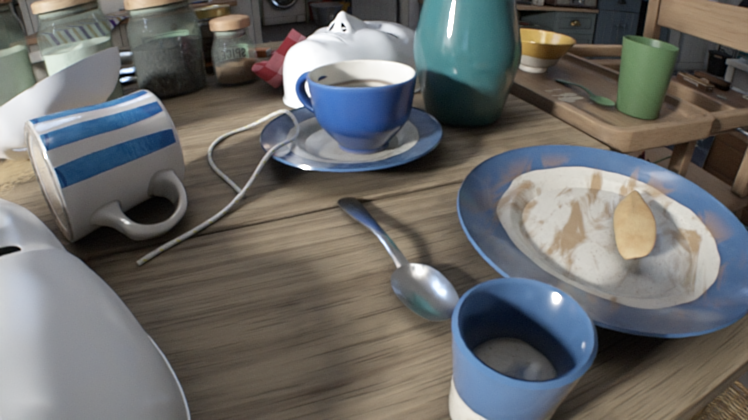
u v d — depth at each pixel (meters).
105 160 0.239
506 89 0.394
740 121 0.481
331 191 0.314
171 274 0.237
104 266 0.241
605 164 0.311
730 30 0.605
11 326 0.121
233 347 0.193
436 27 0.365
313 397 0.171
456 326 0.135
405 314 0.211
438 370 0.182
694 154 1.690
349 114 0.309
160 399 0.140
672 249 0.234
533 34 0.659
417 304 0.211
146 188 0.272
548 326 0.153
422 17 0.382
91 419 0.113
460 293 0.223
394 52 0.476
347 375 0.180
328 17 5.733
